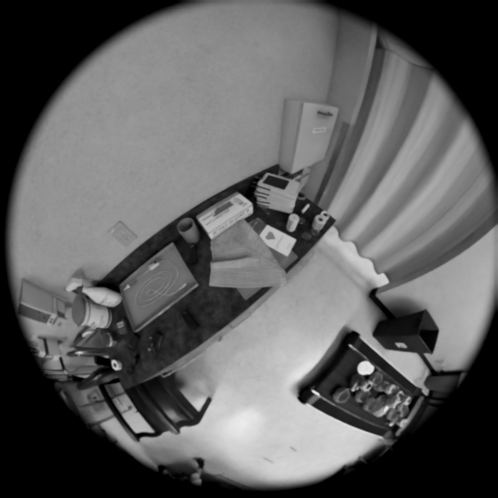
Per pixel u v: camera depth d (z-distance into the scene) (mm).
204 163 475
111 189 279
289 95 436
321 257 1544
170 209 506
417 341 486
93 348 426
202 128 366
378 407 393
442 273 441
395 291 919
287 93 422
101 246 340
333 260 1521
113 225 347
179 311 458
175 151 364
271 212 694
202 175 508
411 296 759
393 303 983
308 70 344
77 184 176
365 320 1136
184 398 581
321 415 629
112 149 212
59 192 133
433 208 1984
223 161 527
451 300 360
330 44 206
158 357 353
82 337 311
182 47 111
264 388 865
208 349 1059
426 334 534
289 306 1282
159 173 377
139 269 521
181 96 240
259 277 531
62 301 214
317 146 708
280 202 641
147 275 521
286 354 1042
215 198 621
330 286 1367
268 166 735
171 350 376
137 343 364
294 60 279
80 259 277
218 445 424
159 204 453
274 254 581
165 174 396
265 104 423
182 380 858
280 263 561
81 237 255
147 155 306
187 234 536
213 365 978
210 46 143
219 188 619
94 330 392
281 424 618
